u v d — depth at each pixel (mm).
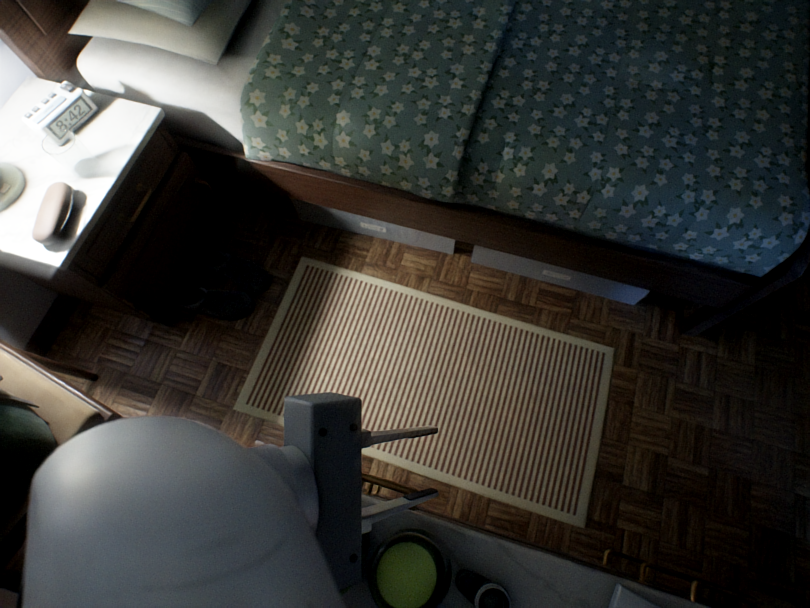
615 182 1089
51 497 150
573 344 1535
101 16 1212
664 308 1587
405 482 1388
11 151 1149
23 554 1322
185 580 122
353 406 345
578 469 1393
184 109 1294
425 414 1456
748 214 1057
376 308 1585
